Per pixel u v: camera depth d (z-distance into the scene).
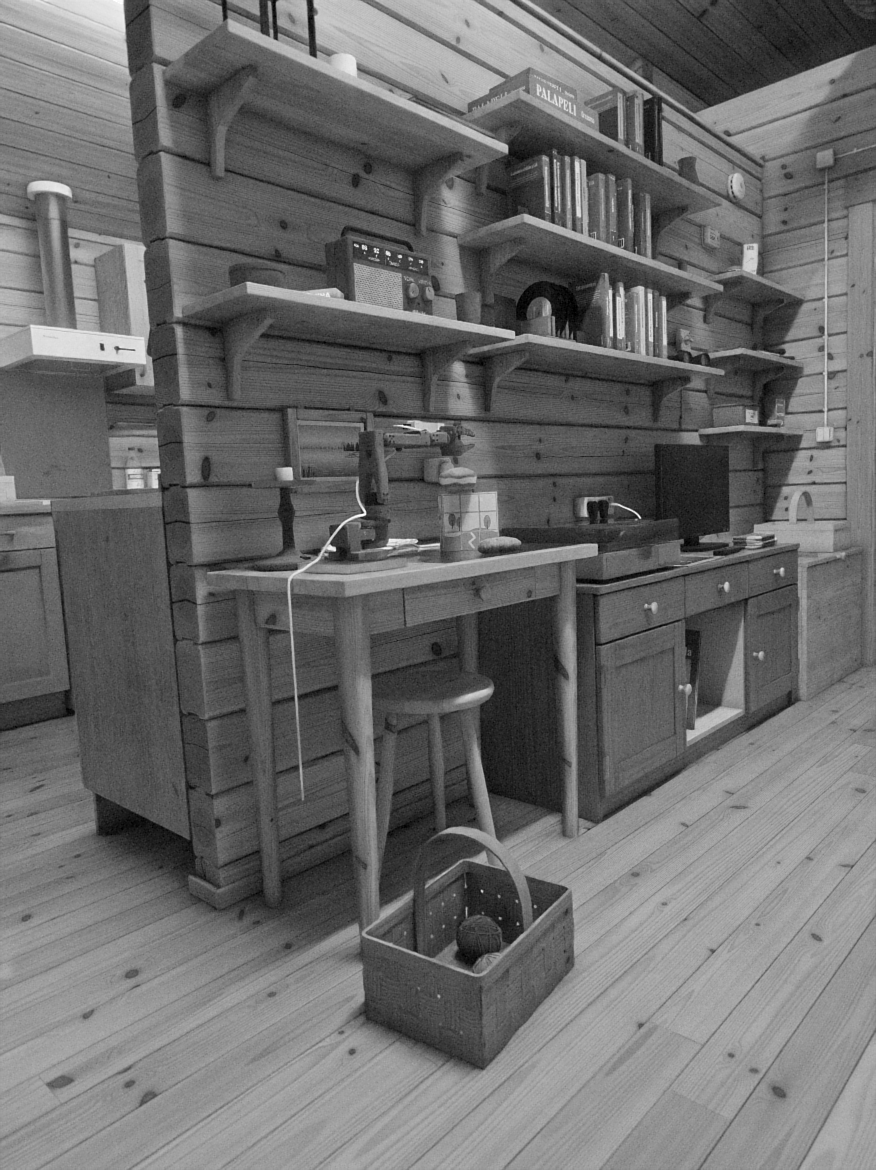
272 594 1.600
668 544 2.267
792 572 2.970
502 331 2.007
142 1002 1.421
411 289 1.826
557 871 1.832
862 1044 1.230
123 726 1.976
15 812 2.354
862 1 2.862
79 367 3.710
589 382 2.717
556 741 2.143
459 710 1.769
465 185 2.226
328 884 1.822
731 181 3.435
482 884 1.567
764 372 3.668
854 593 3.510
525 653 2.181
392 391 2.054
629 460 2.928
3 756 2.904
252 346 1.746
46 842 2.130
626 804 2.195
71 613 2.114
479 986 1.198
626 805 2.188
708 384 3.362
